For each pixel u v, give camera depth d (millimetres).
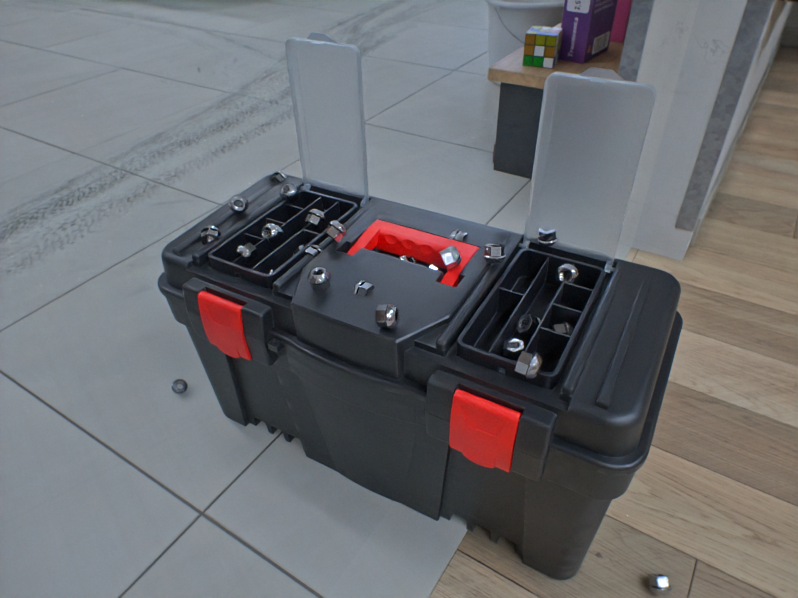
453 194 1401
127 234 1295
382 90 2011
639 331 547
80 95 2054
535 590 656
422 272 623
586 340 533
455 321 559
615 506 736
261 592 662
